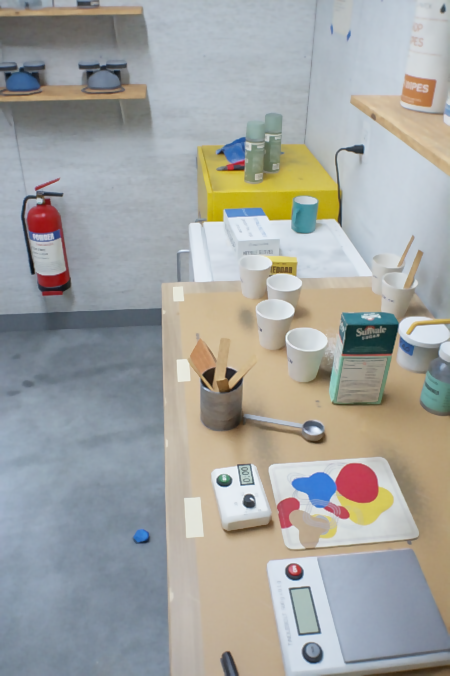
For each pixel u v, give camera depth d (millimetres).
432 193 1274
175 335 1195
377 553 725
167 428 960
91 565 1733
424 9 880
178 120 2318
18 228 2513
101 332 2816
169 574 731
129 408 2347
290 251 1683
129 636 1549
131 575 1708
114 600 1638
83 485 2000
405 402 1023
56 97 2014
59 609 1610
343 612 657
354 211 1819
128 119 2296
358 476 871
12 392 2420
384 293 1245
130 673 1464
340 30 1853
